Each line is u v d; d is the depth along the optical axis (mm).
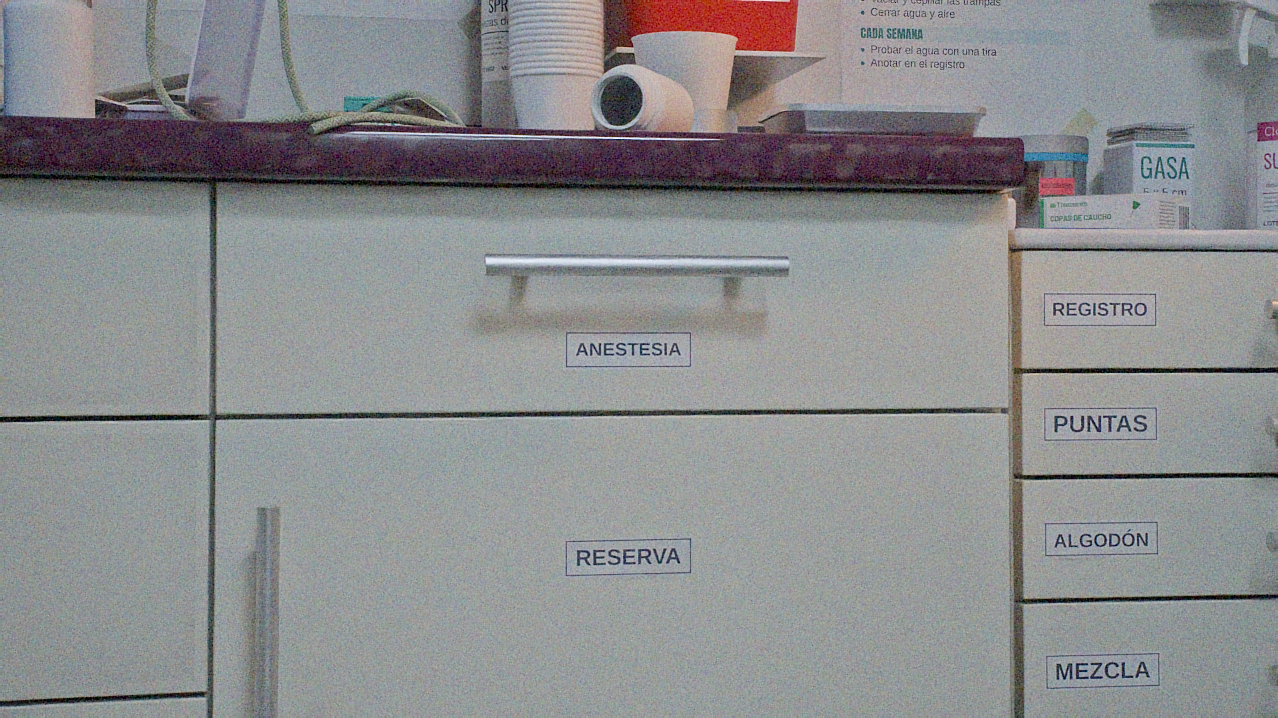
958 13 1776
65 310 1154
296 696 1174
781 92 1745
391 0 1682
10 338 1148
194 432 1166
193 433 1166
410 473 1189
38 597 1149
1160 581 1315
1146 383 1315
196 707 1164
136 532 1159
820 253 1238
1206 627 1320
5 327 1147
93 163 1134
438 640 1190
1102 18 1802
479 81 1696
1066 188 1679
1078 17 1797
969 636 1252
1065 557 1303
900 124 1256
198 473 1166
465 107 1693
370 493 1184
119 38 1642
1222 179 1821
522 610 1200
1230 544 1324
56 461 1151
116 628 1156
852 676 1238
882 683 1241
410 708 1187
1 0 1624
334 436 1181
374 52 1680
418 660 1188
